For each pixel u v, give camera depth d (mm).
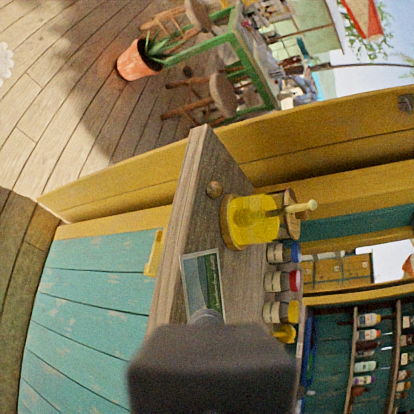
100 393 539
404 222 603
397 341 1110
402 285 1207
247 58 1734
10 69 922
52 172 1129
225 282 445
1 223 870
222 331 63
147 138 1765
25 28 967
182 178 438
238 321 465
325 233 719
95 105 1400
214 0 2994
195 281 370
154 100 1887
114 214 974
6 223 891
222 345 51
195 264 377
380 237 657
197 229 398
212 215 443
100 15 1461
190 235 380
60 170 1167
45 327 798
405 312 1331
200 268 386
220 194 449
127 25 1709
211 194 433
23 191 983
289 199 417
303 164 595
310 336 1374
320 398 1338
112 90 1528
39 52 1065
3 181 900
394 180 449
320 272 3278
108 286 727
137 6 1835
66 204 980
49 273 946
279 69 1910
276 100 2000
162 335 59
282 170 627
